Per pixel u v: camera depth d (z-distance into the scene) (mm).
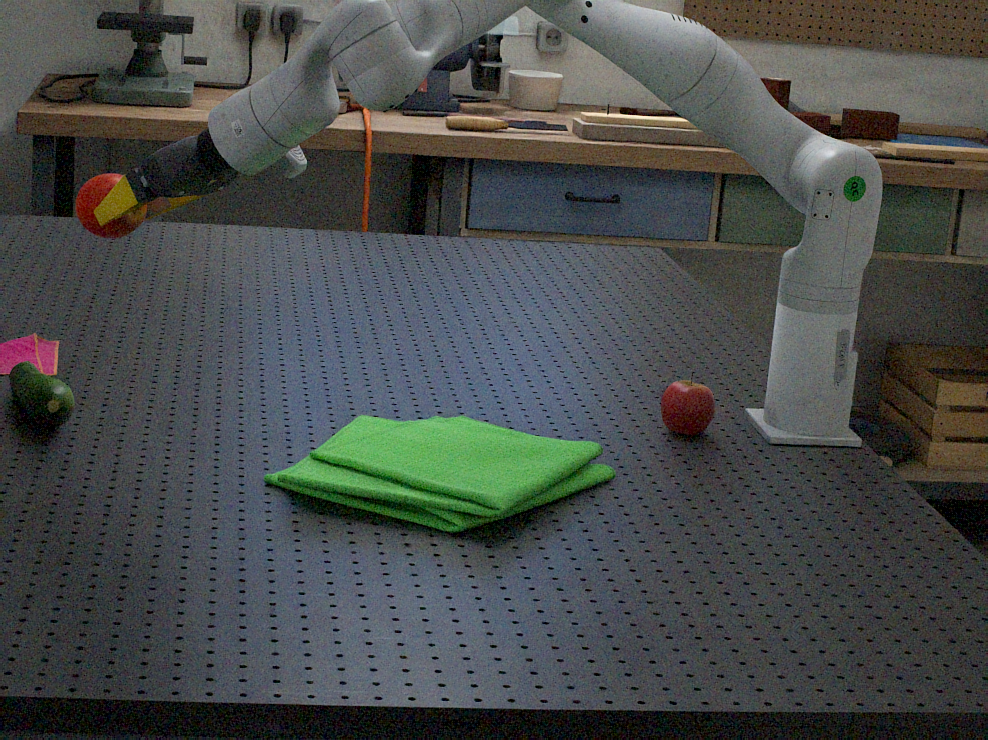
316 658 1446
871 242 2085
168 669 1403
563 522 1799
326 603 1555
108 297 2542
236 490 1813
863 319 4547
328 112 1715
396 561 1663
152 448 1919
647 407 2218
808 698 1442
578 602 1602
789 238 3822
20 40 4105
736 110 1995
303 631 1495
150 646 1441
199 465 1878
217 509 1758
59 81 3992
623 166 3694
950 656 1544
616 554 1724
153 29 3696
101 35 4126
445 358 2366
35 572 1568
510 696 1407
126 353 2269
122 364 2219
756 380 2383
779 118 2069
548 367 2363
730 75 1975
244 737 1368
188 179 1752
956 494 4026
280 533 1708
